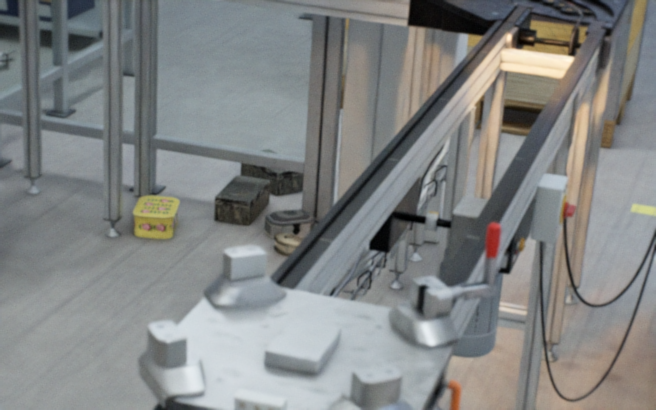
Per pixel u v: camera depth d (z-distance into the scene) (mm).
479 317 2716
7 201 4687
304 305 1933
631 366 3863
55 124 4863
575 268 4163
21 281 4123
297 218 4541
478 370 3782
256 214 4682
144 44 4446
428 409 1837
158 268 4264
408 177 2714
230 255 1914
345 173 4582
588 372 3813
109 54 4247
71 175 4946
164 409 1705
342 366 1776
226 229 4579
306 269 2133
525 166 2601
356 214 2365
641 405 3664
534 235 2812
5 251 4313
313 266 2155
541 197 2780
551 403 3641
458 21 3888
